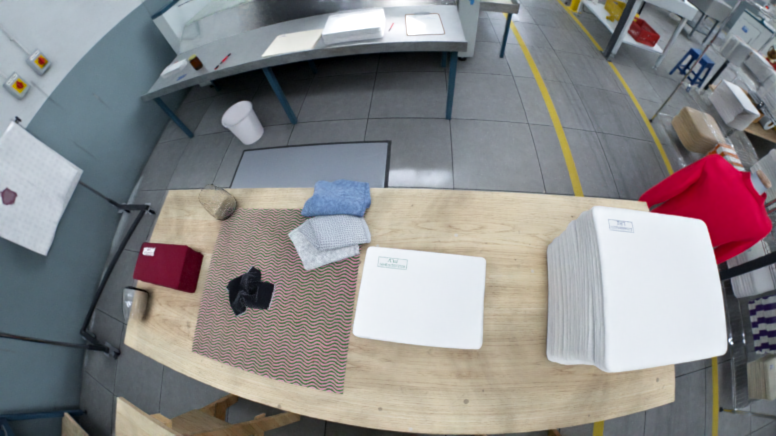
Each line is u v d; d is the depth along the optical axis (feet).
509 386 1.574
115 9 4.284
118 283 5.137
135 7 4.930
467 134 5.632
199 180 6.116
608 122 5.421
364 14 4.389
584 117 5.551
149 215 5.917
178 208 2.608
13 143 2.186
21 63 2.276
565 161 5.074
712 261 0.996
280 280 2.110
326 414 1.634
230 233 2.363
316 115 6.453
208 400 3.833
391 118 6.076
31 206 2.713
